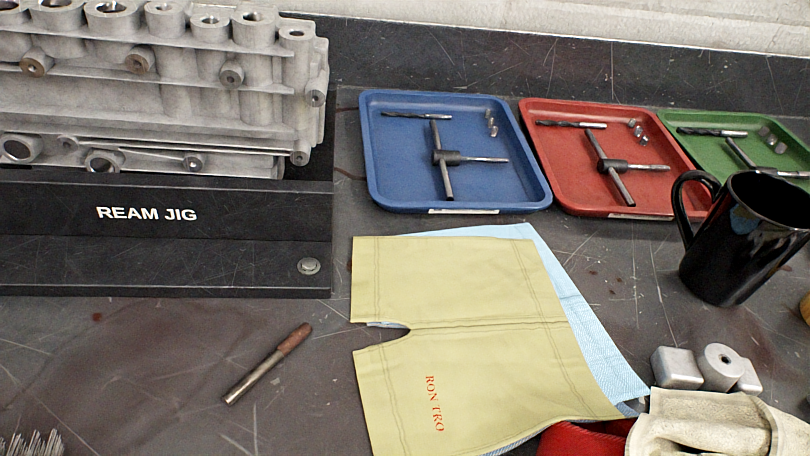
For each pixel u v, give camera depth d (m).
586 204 0.569
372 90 0.691
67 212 0.439
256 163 0.465
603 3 0.701
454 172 0.612
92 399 0.370
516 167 0.634
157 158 0.453
